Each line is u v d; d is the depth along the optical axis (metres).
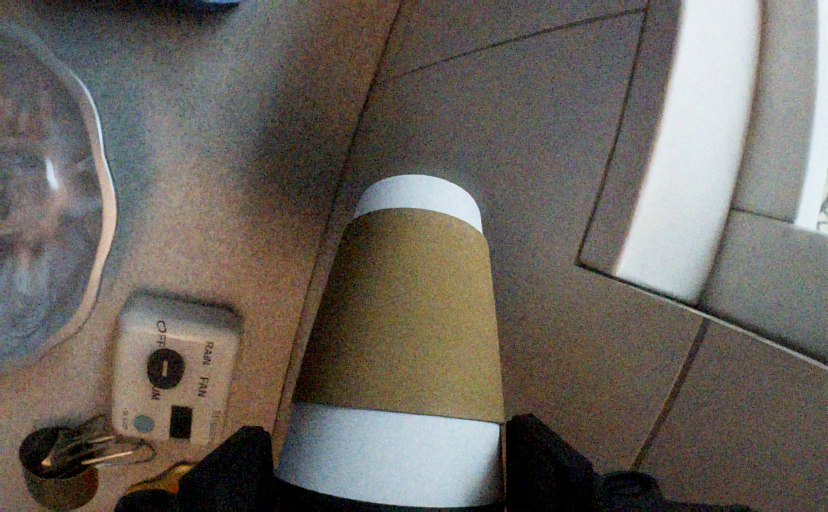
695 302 0.148
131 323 0.269
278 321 0.389
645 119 0.111
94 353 0.312
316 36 0.328
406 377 0.086
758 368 0.070
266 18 0.304
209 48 0.292
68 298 0.240
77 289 0.244
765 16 0.128
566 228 0.134
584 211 0.128
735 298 0.137
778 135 0.126
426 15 0.288
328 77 0.344
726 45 0.115
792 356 0.064
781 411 0.063
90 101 0.189
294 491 0.079
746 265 0.135
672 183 0.115
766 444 0.063
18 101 0.213
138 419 0.283
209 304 0.354
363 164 0.332
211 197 0.330
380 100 0.333
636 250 0.114
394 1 0.347
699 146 0.119
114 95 0.267
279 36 0.314
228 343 0.309
